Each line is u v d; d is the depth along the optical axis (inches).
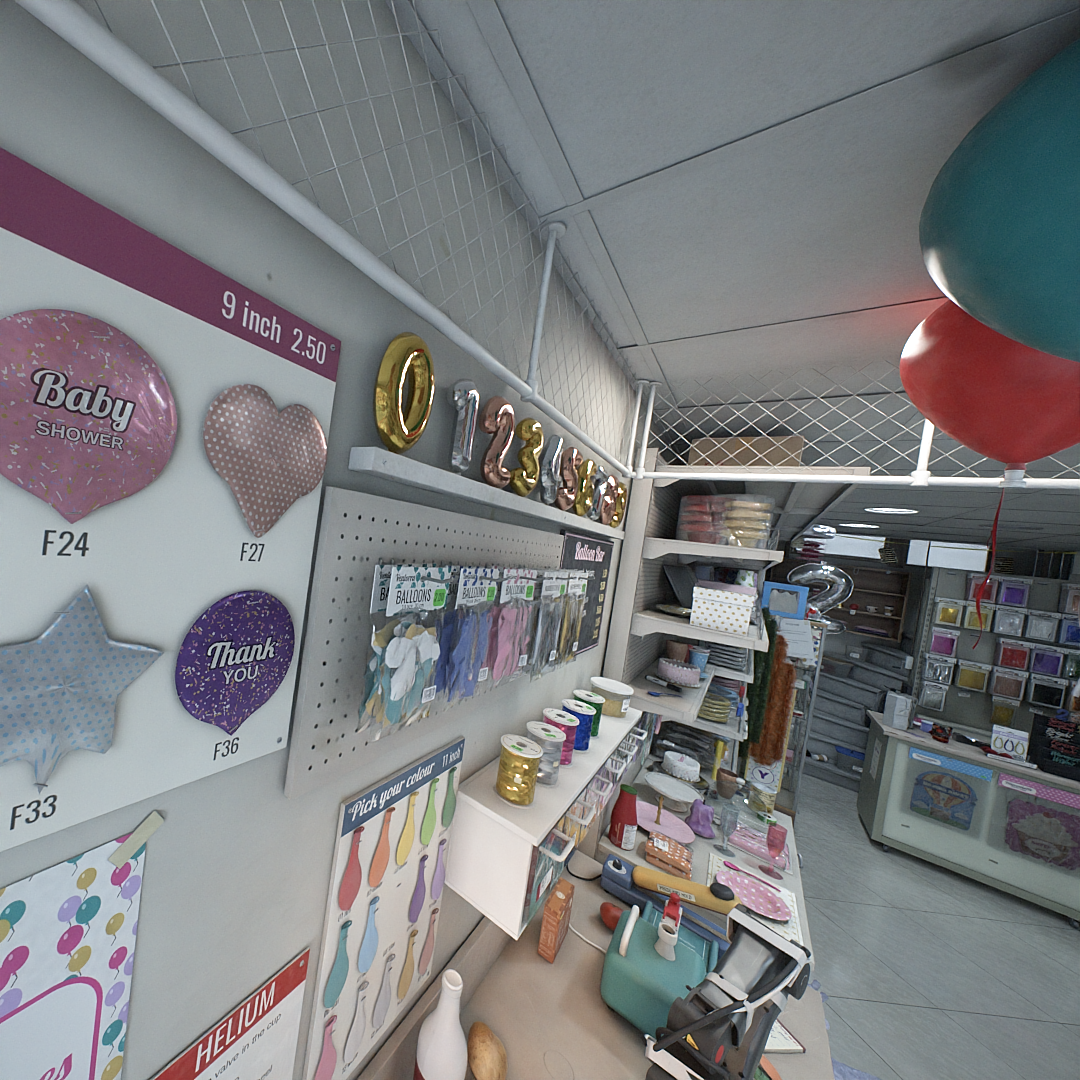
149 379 12.76
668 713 56.84
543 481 35.06
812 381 44.44
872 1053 70.03
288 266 16.43
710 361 46.53
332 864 22.61
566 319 37.07
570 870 53.77
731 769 84.20
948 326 27.73
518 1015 36.44
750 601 53.00
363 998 25.26
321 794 21.38
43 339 10.84
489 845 29.78
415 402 21.24
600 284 35.88
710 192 25.65
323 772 20.24
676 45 18.62
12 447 10.65
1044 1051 74.17
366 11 17.68
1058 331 16.14
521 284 30.33
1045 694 135.83
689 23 17.80
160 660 14.28
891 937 94.27
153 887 15.43
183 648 14.62
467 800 30.98
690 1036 25.66
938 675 149.97
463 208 24.22
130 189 12.34
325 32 16.39
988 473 71.88
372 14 17.92
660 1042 25.81
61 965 13.42
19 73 10.38
